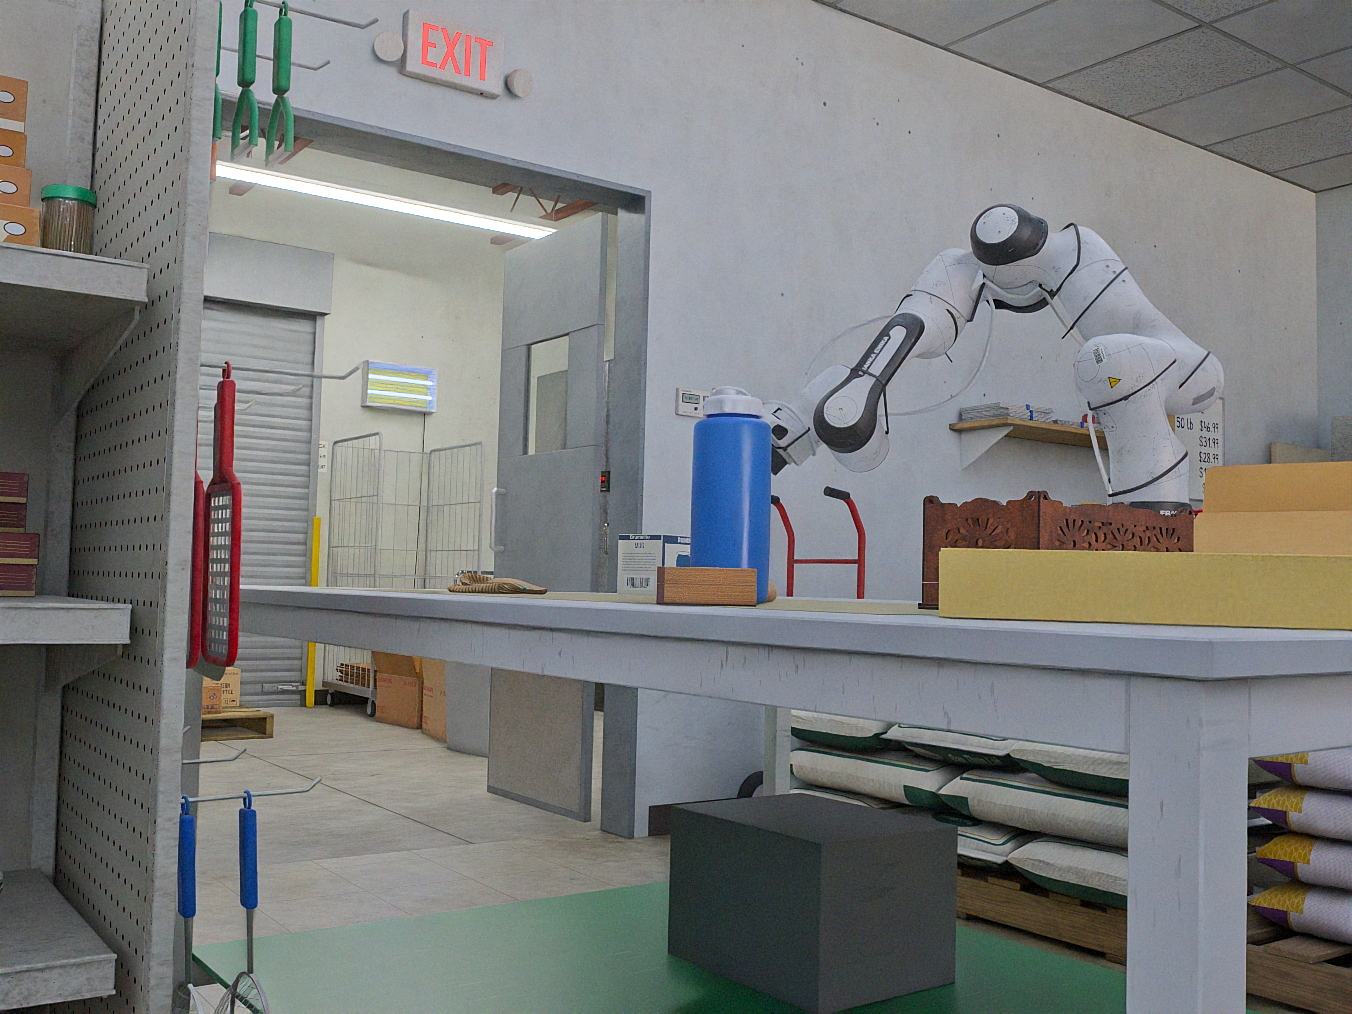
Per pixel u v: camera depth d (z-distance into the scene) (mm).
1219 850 619
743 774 4488
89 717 1326
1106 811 2907
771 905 1884
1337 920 2596
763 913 1897
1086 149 5735
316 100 3673
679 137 4420
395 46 3746
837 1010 1814
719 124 4524
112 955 1094
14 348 1390
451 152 3914
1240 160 6422
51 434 1429
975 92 5315
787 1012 1806
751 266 4586
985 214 2060
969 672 731
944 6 4822
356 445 8472
